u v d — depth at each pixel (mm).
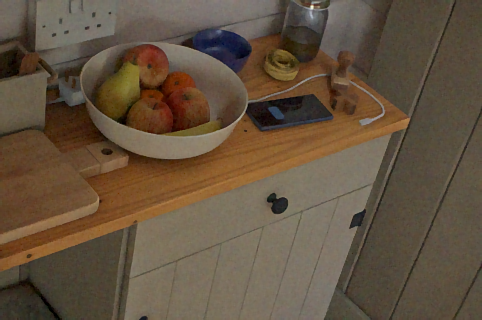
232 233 1536
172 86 1470
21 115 1365
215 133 1339
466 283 1805
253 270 1663
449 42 1652
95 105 1419
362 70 1927
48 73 1491
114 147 1385
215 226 1489
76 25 1421
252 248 1610
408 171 1837
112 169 1372
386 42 1777
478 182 1699
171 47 1508
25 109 1363
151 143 1325
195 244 1487
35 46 1397
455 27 1630
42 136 1375
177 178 1385
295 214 1629
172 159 1372
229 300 1680
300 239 1699
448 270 1833
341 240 1807
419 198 1835
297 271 1775
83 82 1394
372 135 1586
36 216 1239
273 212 1523
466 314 1828
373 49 1879
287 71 1632
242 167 1434
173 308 1574
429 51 1695
